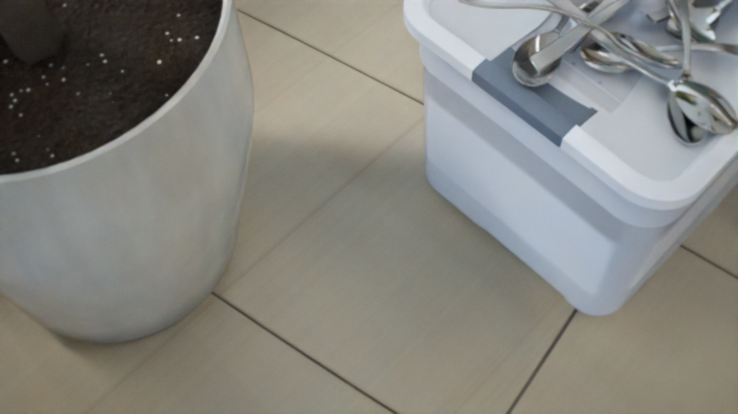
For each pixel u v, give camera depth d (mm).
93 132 612
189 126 615
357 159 939
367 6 1067
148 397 791
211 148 652
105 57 652
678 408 784
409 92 991
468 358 815
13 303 736
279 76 1004
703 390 793
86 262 637
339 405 789
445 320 836
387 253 876
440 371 808
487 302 846
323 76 1004
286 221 897
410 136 956
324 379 803
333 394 795
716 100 653
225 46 631
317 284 857
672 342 822
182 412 784
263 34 1041
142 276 692
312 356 816
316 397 793
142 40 660
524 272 864
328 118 970
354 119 969
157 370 806
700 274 863
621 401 790
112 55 654
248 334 828
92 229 613
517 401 792
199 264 757
